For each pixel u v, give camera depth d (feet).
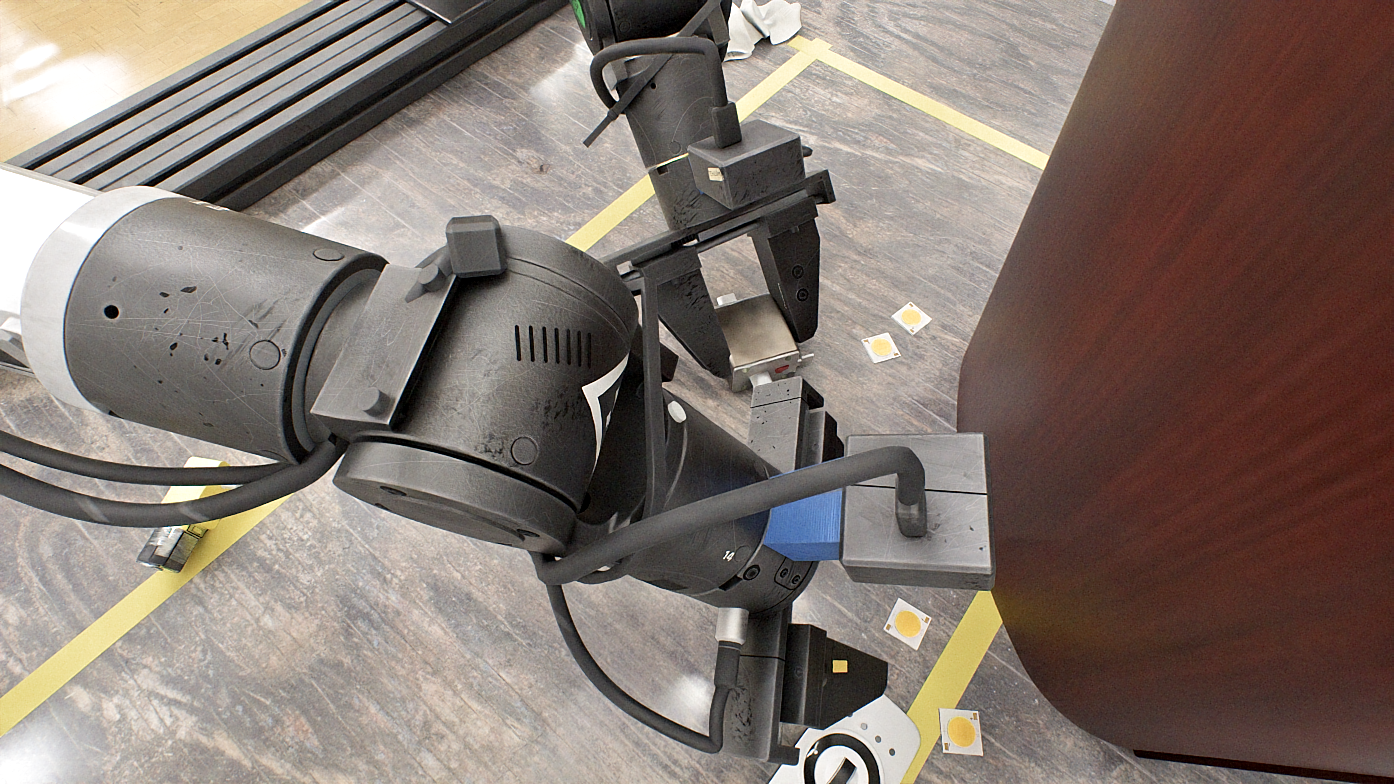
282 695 1.104
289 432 0.492
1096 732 1.060
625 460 0.618
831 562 1.224
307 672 1.122
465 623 1.164
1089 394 0.786
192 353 0.458
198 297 0.459
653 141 1.167
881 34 2.010
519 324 0.498
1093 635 0.874
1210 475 0.600
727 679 0.731
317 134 1.688
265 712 1.092
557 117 1.810
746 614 0.766
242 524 1.245
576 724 1.089
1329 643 0.526
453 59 1.852
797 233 1.312
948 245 1.603
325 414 0.462
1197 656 0.687
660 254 1.293
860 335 1.472
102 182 1.489
